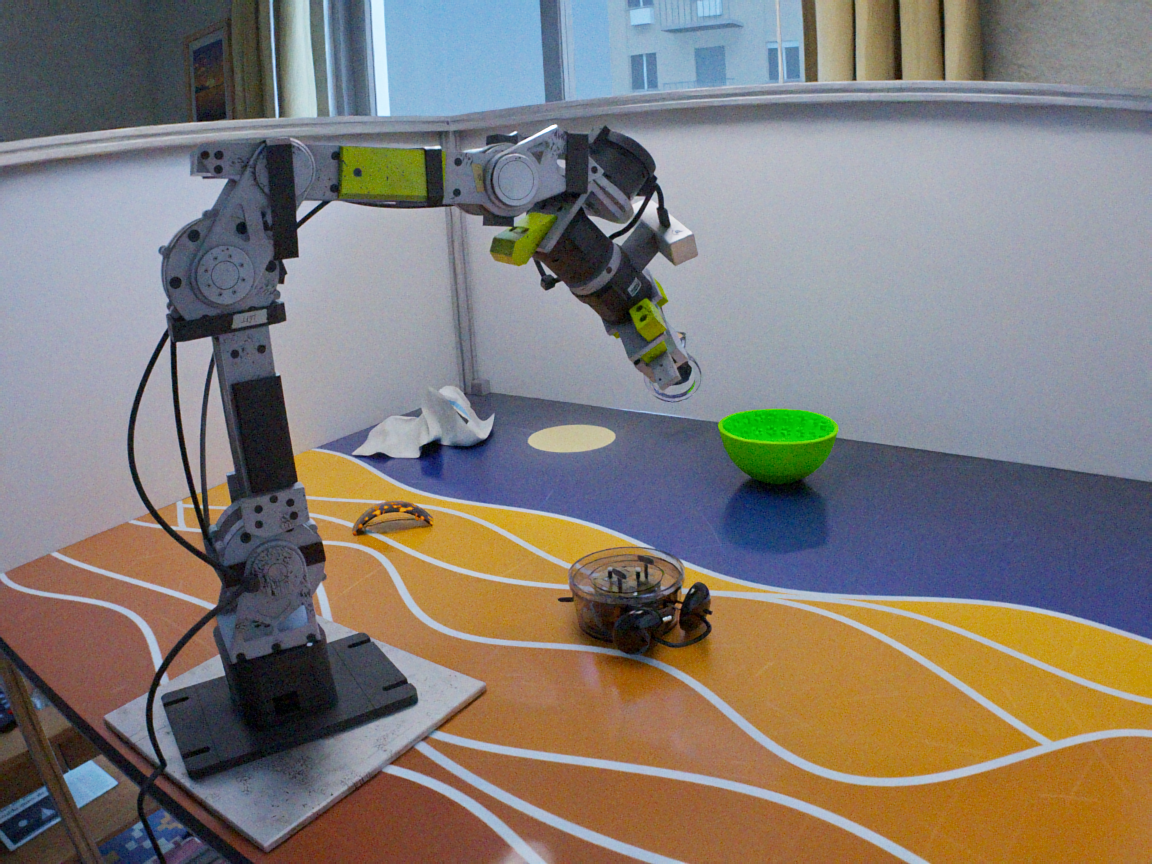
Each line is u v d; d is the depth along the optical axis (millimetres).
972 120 1055
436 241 1602
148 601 889
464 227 1619
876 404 1266
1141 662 645
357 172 579
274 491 607
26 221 928
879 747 601
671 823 546
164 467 1170
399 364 1566
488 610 857
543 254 697
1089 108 947
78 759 1308
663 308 1434
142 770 600
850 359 1270
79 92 2648
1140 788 496
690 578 900
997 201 1070
